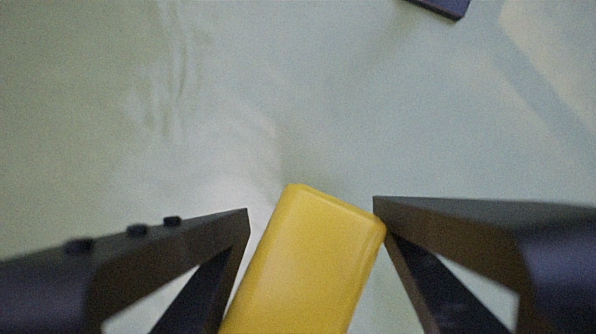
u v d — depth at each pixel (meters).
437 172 0.314
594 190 0.315
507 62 0.309
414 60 0.309
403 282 0.098
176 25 0.307
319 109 0.311
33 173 0.313
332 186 0.314
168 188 0.314
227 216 0.104
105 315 0.052
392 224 0.102
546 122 0.312
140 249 0.061
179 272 0.074
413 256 0.096
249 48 0.308
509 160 0.313
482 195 0.315
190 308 0.089
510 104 0.311
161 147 0.312
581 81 0.310
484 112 0.311
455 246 0.064
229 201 0.314
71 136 0.311
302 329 0.088
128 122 0.311
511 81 0.310
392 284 0.319
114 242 0.067
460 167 0.314
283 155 0.313
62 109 0.310
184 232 0.078
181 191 0.314
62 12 0.306
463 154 0.313
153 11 0.306
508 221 0.052
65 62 0.308
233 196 0.314
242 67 0.309
